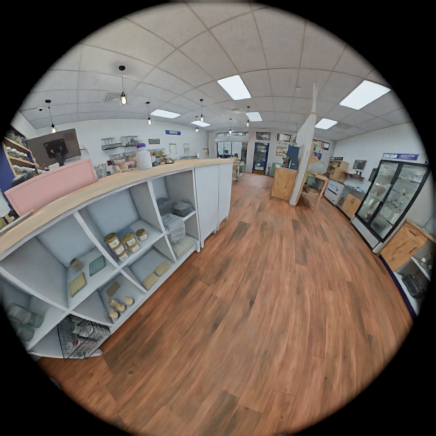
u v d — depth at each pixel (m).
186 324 0.629
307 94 1.125
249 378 0.301
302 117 2.294
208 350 0.478
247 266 1.080
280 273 0.969
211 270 1.055
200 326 0.622
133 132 2.911
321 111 1.495
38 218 0.110
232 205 2.316
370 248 0.956
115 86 0.859
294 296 0.743
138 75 0.828
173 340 0.520
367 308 0.362
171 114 3.067
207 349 0.484
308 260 1.051
